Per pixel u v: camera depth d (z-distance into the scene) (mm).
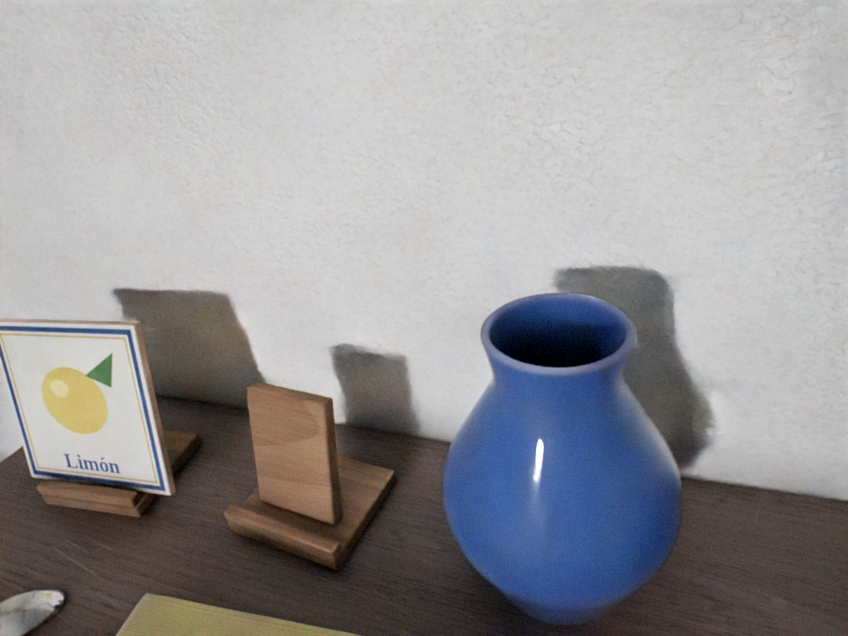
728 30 274
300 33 351
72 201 505
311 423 384
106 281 547
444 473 327
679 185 318
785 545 359
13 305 628
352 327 463
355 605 362
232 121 402
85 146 465
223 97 394
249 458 499
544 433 266
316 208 415
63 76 435
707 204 318
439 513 419
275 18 351
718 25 274
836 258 309
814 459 377
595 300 293
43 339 442
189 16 371
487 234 377
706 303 348
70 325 430
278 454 408
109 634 367
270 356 518
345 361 486
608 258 356
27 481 511
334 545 380
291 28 351
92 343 429
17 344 452
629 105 306
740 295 338
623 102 307
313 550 385
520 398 267
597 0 287
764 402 368
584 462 264
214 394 579
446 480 320
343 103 365
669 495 282
